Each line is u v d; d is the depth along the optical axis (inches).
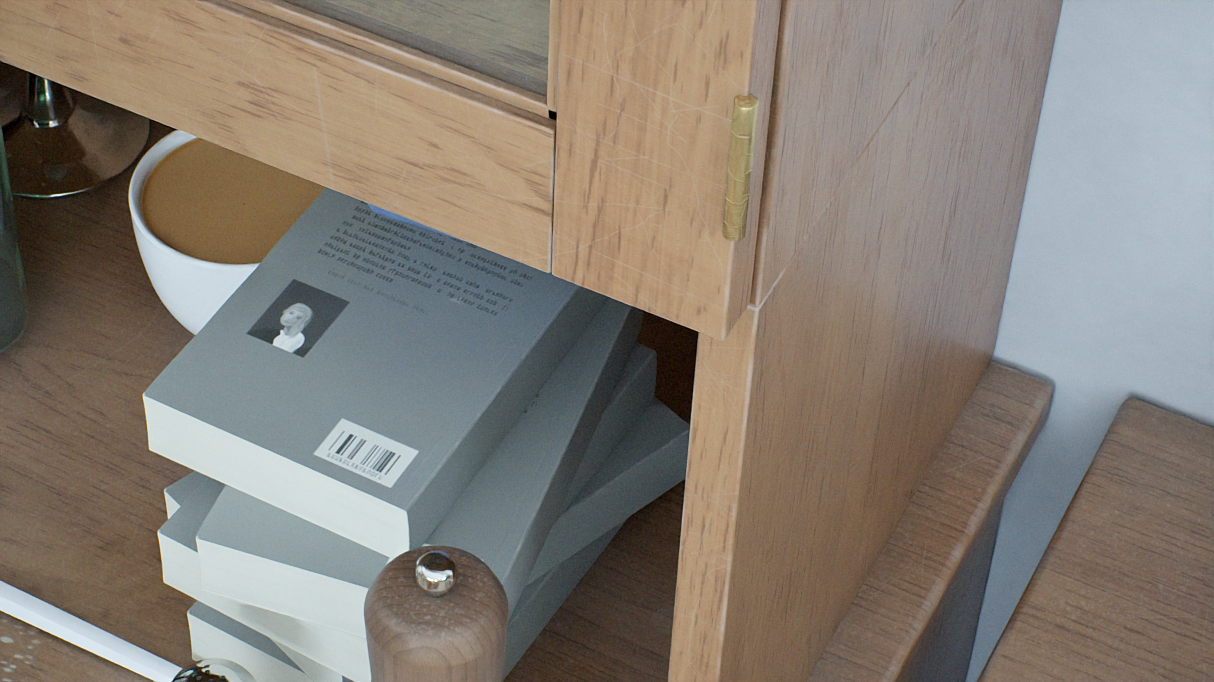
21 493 46.17
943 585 45.69
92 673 43.75
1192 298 46.25
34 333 48.63
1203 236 45.28
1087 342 47.99
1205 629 44.68
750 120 29.92
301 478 39.39
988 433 47.89
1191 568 45.53
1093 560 45.57
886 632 44.90
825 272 35.55
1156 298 46.62
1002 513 51.79
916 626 45.04
